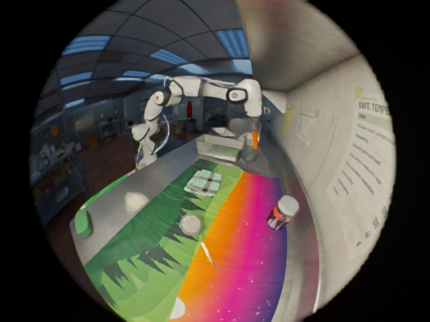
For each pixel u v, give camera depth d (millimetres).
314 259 77
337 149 144
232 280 127
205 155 682
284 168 510
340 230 64
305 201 231
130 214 252
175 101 543
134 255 142
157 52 1438
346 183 94
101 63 766
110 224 189
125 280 67
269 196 380
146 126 645
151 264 138
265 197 376
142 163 774
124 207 267
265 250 190
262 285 100
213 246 212
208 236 239
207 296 89
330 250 59
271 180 477
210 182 436
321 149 226
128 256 132
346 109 89
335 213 103
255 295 79
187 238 227
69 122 1438
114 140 3673
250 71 1971
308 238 141
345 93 74
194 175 478
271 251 183
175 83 438
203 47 1485
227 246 213
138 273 103
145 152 725
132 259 130
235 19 525
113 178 1534
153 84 3143
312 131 289
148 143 697
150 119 594
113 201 271
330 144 178
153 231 225
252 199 368
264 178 491
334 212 108
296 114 466
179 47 1404
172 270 140
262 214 304
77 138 2158
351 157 87
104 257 88
